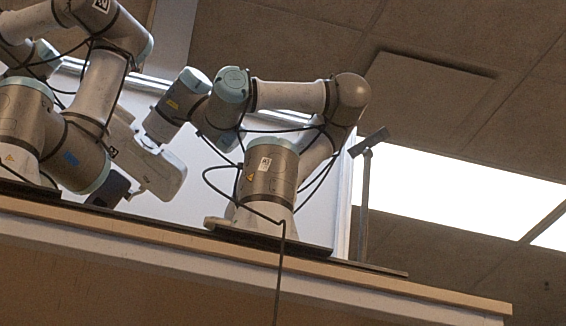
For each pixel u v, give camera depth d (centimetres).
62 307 163.9
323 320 158.5
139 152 181.6
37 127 148.8
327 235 249.1
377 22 339.3
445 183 427.6
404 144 403.3
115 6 164.5
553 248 469.9
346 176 255.8
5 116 147.0
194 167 247.5
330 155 179.1
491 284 509.3
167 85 254.1
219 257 142.0
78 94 162.9
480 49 346.8
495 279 503.8
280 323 161.3
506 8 327.2
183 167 183.0
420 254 487.5
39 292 159.3
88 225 137.4
